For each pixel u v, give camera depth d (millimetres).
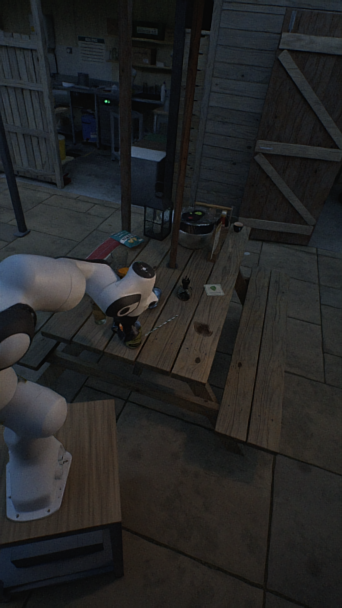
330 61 2600
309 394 2119
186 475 1667
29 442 790
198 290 1676
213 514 1542
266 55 2808
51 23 5300
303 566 1418
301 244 3638
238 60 2890
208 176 3581
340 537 1513
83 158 5350
